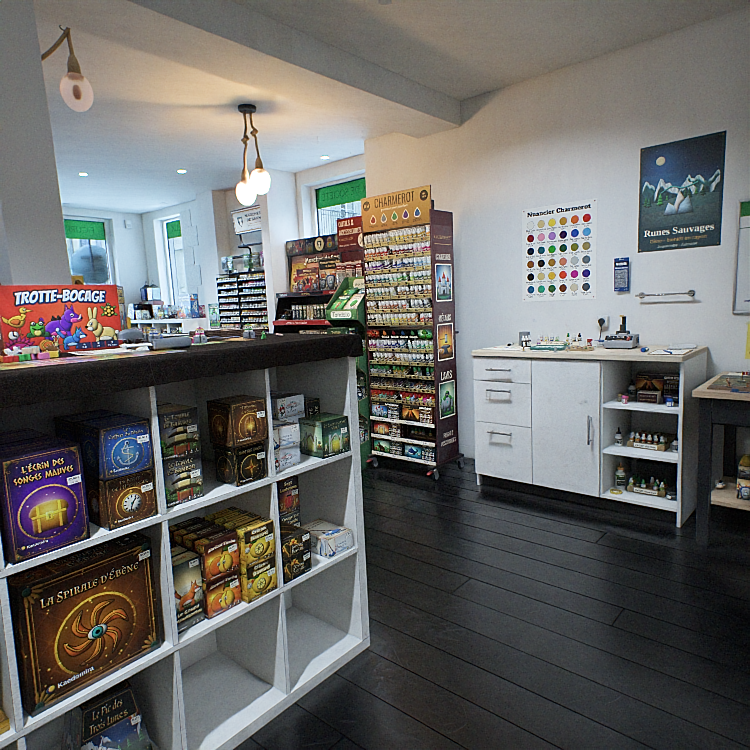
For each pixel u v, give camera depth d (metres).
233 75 2.988
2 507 1.177
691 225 3.201
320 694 1.829
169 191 6.312
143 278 7.790
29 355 1.444
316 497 2.099
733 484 3.048
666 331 3.354
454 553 2.768
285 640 1.758
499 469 3.593
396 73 3.488
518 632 2.109
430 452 3.855
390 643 2.076
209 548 1.556
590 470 3.206
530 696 1.780
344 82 3.162
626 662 1.923
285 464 1.753
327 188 5.595
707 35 3.050
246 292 6.044
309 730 1.682
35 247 2.109
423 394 3.834
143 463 1.379
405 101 3.574
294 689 1.802
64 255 2.184
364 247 4.013
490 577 2.520
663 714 1.692
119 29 2.471
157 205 7.127
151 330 1.950
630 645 2.011
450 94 3.892
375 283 3.984
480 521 3.141
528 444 3.436
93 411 1.514
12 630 1.188
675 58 3.155
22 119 2.061
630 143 3.351
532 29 3.014
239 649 1.925
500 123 3.858
